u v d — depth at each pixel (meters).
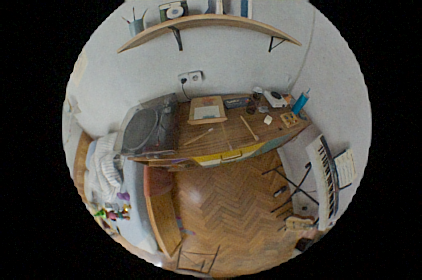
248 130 0.455
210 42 0.321
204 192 0.823
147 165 0.515
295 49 0.306
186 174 0.949
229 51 0.379
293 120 0.484
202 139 0.431
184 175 0.940
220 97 0.582
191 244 0.308
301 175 0.587
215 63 0.436
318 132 0.426
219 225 0.549
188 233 0.435
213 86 0.575
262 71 0.509
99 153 0.283
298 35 0.190
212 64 0.438
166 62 0.356
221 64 0.447
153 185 0.506
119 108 0.452
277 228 0.367
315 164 0.266
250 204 0.700
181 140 0.428
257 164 0.998
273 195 0.711
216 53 0.382
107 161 0.305
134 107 0.519
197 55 0.374
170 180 0.862
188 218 0.595
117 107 0.433
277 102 0.510
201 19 0.135
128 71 0.284
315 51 0.199
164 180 0.732
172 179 0.870
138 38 0.109
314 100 0.428
